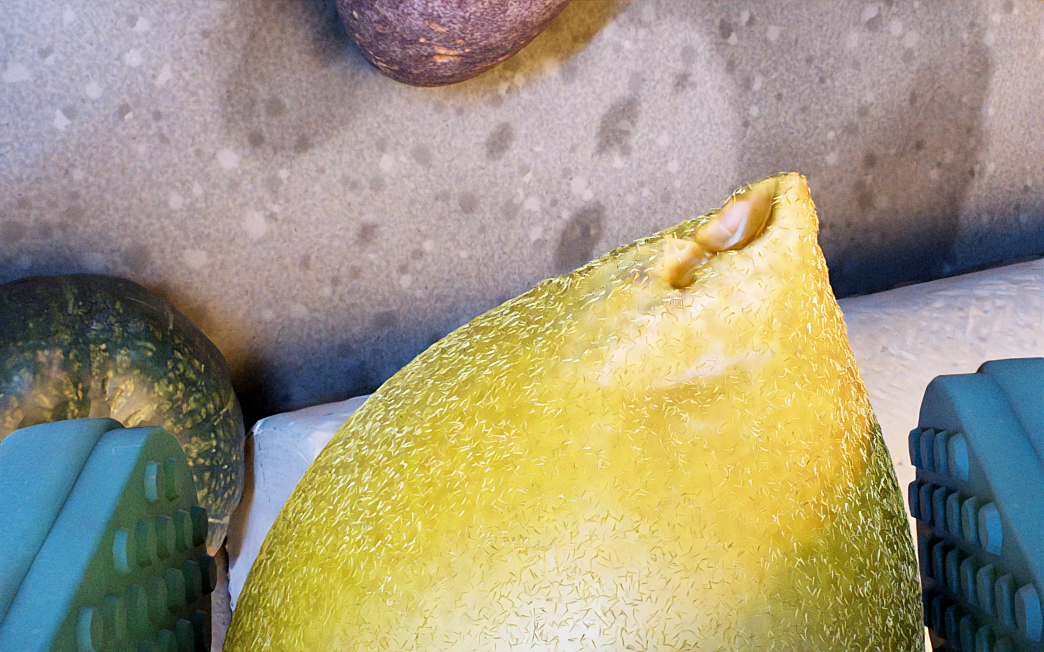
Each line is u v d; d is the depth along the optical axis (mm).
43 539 103
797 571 103
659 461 102
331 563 108
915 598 112
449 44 341
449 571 102
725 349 105
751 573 101
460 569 102
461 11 334
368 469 109
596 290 108
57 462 111
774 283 104
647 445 103
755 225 107
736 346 105
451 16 335
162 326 332
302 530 112
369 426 113
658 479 102
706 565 101
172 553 116
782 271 104
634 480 102
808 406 105
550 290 112
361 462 111
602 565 100
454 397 108
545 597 100
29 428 117
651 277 105
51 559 101
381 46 348
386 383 119
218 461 336
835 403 106
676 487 102
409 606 103
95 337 322
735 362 105
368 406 117
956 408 109
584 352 105
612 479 101
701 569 100
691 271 107
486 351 110
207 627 125
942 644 119
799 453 104
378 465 109
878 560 107
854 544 106
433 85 360
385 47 347
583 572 100
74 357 319
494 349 110
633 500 101
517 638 100
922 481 122
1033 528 95
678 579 100
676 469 102
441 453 106
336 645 106
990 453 103
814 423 105
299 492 117
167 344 331
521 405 105
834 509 105
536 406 104
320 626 107
